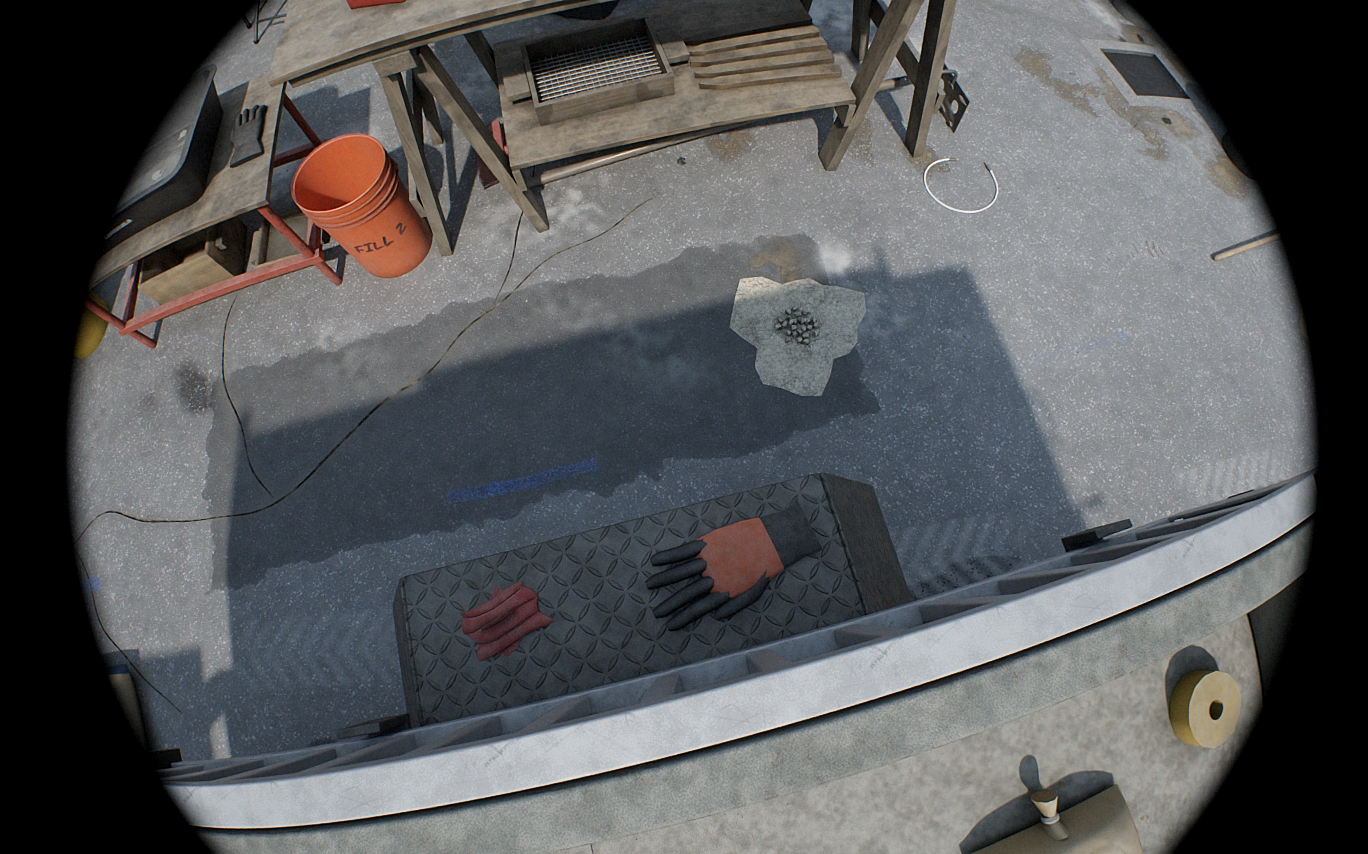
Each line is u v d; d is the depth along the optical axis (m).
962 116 1.829
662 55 1.543
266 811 0.396
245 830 0.400
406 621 0.746
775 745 0.417
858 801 0.765
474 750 0.414
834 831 0.754
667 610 0.722
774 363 1.645
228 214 1.309
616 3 2.124
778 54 1.625
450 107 1.272
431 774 0.409
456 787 0.406
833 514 0.782
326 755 0.617
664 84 1.539
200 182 1.306
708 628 0.734
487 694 0.712
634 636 0.732
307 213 1.439
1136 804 0.742
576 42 1.616
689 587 0.727
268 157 1.359
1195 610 0.436
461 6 1.024
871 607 0.756
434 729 0.645
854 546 0.794
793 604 0.741
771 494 0.785
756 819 0.762
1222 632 0.814
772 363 1.645
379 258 1.650
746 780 0.409
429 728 0.645
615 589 0.750
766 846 0.750
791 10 1.701
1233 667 0.795
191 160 1.246
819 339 1.665
